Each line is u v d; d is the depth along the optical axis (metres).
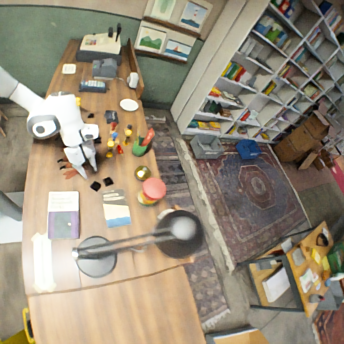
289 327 1.519
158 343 0.488
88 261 0.555
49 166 0.692
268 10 1.255
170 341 0.505
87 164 0.780
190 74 2.183
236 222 2.108
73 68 1.115
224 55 1.598
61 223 0.576
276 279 1.582
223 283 1.608
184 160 2.318
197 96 2.115
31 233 0.526
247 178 2.665
